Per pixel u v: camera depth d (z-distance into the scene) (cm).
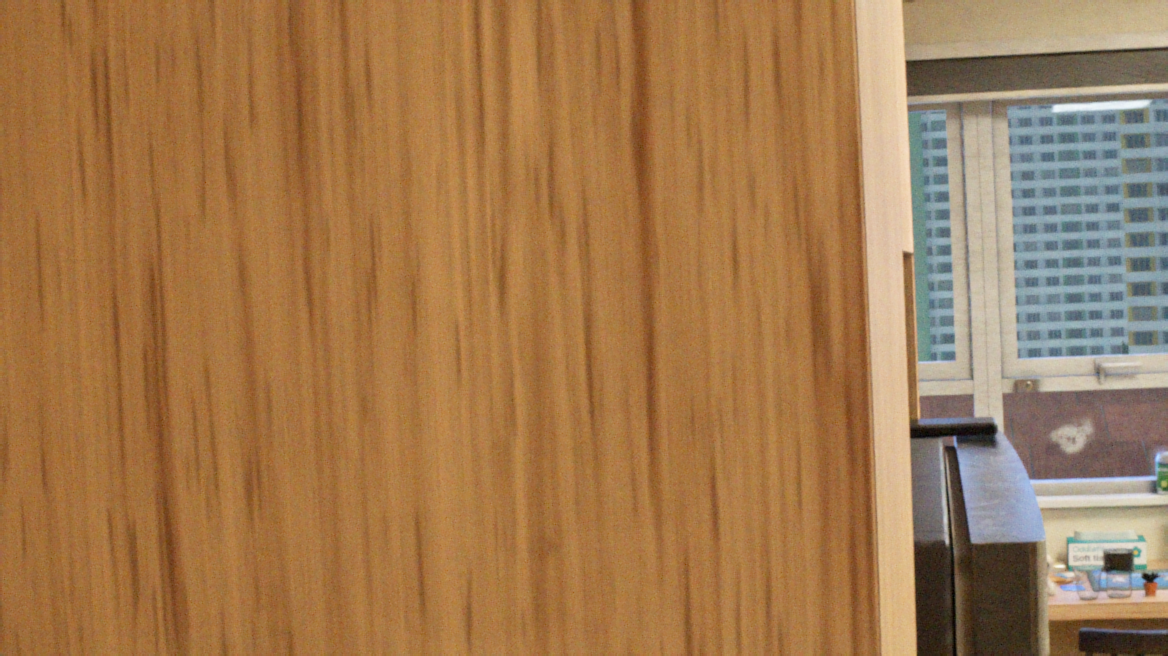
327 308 45.1
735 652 43.5
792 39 42.5
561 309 43.9
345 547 45.3
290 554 45.6
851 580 42.8
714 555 43.5
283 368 45.4
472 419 44.5
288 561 45.6
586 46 43.5
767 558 43.2
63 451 46.7
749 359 43.1
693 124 43.1
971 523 125.7
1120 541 474.2
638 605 43.9
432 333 44.6
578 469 44.0
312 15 44.8
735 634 43.4
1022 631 116.7
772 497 43.1
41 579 47.0
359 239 44.8
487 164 44.1
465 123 44.1
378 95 44.5
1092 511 489.9
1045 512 492.4
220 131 45.4
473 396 44.4
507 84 43.9
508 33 43.8
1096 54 479.2
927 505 134.6
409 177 44.5
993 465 159.4
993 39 483.0
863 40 48.7
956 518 136.5
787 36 42.5
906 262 196.2
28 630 47.2
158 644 46.4
